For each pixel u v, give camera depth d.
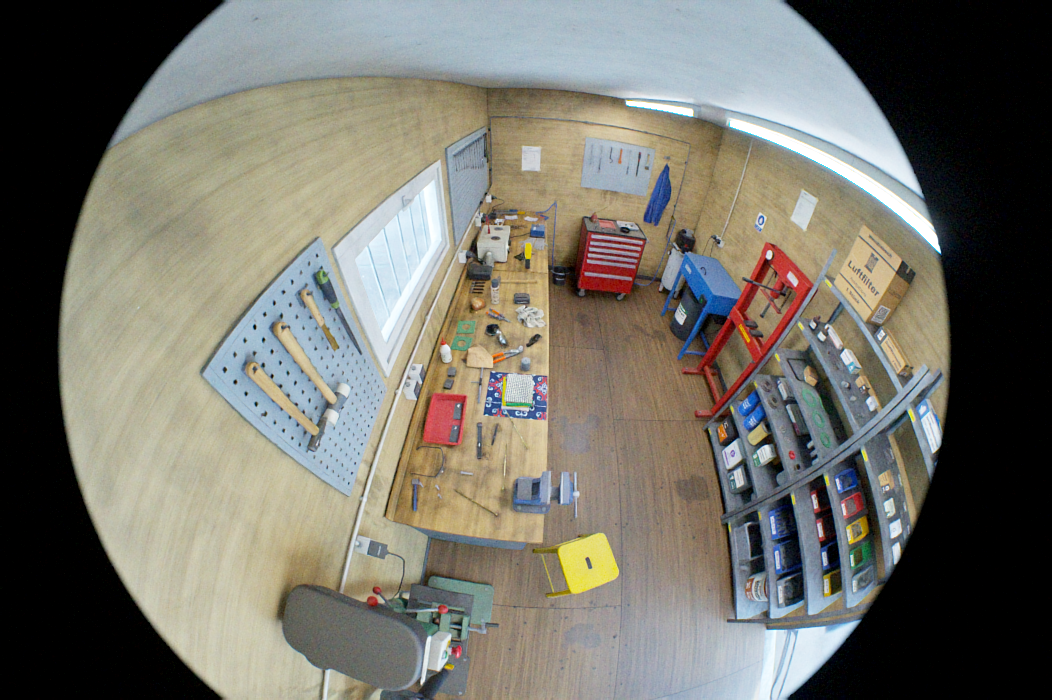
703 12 0.110
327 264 0.691
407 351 1.379
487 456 1.385
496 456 1.385
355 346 0.823
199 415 0.332
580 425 2.450
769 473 1.509
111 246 0.127
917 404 0.370
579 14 0.213
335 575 0.699
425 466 1.342
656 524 1.823
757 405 1.873
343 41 0.239
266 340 0.500
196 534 0.266
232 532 0.358
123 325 0.172
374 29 0.227
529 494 1.155
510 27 0.299
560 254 3.879
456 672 1.127
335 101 0.543
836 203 0.995
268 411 0.509
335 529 0.752
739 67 0.221
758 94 0.315
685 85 0.570
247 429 0.455
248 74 0.198
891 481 0.426
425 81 1.035
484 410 1.561
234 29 0.070
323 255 0.667
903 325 0.565
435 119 1.280
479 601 1.485
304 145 0.501
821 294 1.307
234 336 0.409
